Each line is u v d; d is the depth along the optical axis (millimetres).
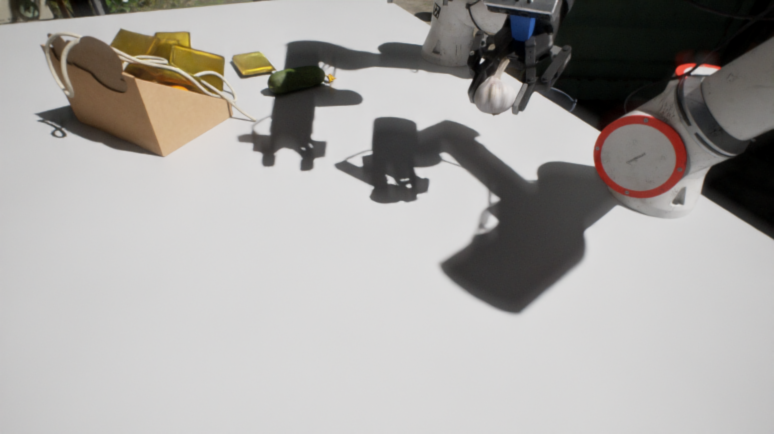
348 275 584
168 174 725
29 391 446
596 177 785
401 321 534
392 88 1009
